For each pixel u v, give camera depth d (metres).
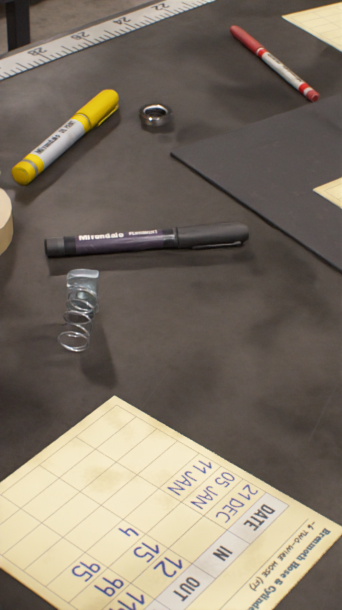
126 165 0.833
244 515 0.561
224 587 0.524
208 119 0.894
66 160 0.837
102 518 0.557
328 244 0.752
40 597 0.518
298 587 0.527
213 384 0.641
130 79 0.948
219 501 0.568
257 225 0.774
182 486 0.576
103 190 0.804
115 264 0.732
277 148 0.854
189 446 0.599
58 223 0.769
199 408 0.625
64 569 0.530
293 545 0.546
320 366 0.656
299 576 0.531
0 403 0.623
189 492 0.573
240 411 0.624
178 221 0.775
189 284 0.717
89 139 0.863
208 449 0.599
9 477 0.577
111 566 0.533
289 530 0.554
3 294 0.703
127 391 0.634
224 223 0.751
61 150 0.832
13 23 1.582
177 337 0.674
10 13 1.579
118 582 0.525
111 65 0.968
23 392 0.631
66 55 0.982
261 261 0.740
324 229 0.767
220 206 0.792
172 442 0.601
